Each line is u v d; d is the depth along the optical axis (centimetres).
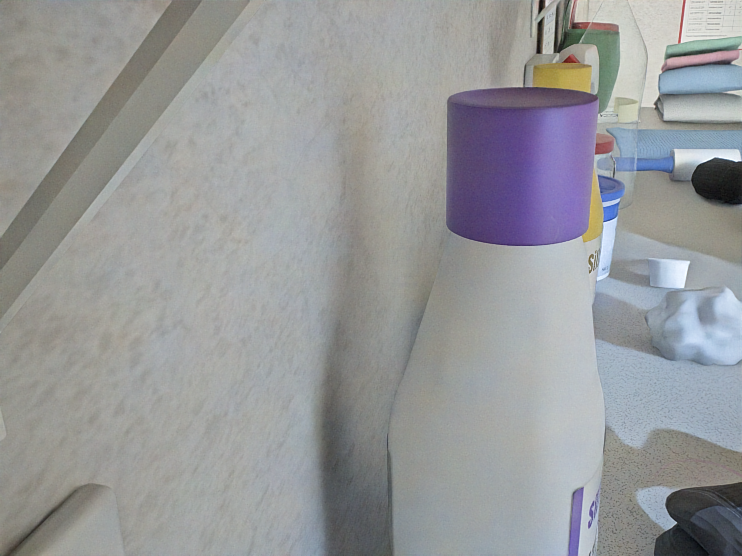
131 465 18.7
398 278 43.1
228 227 22.5
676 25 275.4
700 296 68.4
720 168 112.3
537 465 25.6
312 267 29.6
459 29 54.4
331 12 29.4
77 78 15.6
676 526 43.8
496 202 26.4
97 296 16.8
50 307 15.4
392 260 41.4
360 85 33.6
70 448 16.4
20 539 15.1
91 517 15.8
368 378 38.7
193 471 21.7
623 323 76.3
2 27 13.6
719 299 67.1
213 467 22.9
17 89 14.1
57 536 15.1
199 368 21.5
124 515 18.5
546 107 25.1
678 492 44.5
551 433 25.8
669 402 62.0
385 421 42.9
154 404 19.4
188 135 20.0
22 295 11.0
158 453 19.8
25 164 14.4
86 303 16.5
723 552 38.7
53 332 15.5
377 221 38.0
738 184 110.2
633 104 107.7
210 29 8.5
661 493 51.3
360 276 35.9
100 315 17.0
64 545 15.1
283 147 26.0
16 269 10.5
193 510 21.9
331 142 30.5
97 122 9.4
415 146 44.4
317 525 32.8
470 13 58.1
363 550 40.5
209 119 20.9
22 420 14.9
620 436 57.7
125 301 17.8
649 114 188.3
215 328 22.3
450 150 27.6
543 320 26.7
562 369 26.4
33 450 15.3
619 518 49.0
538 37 114.2
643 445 56.5
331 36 29.6
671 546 42.3
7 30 13.7
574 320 27.1
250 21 22.9
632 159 127.9
